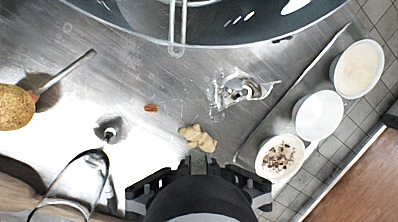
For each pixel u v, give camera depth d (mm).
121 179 408
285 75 419
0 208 348
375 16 1365
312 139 423
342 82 403
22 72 311
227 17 262
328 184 1806
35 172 364
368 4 1324
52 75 321
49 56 312
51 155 361
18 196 341
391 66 1538
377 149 1809
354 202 1983
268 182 161
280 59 405
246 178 174
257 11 168
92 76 335
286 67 414
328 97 416
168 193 107
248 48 382
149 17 327
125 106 364
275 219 1792
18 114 278
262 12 155
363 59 399
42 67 315
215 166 203
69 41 312
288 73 419
